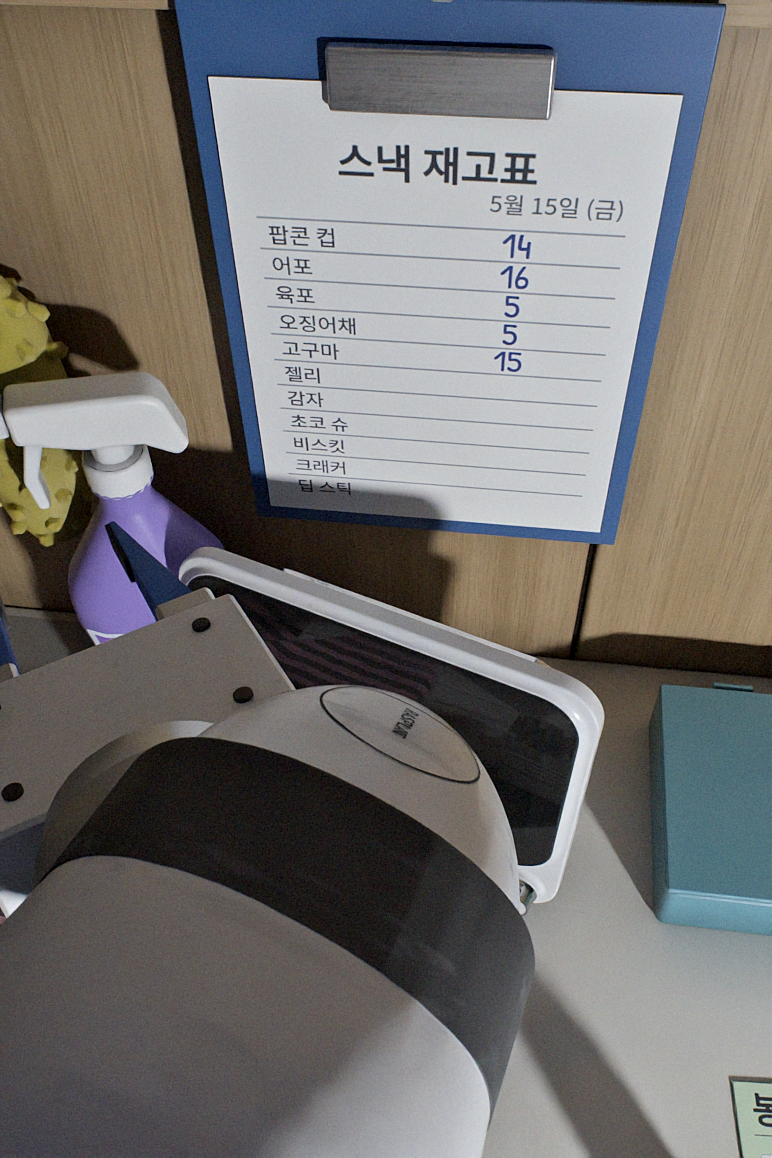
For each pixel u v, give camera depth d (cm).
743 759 63.0
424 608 71.8
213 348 57.5
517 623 71.7
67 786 28.8
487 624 72.2
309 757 19.6
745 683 71.9
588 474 57.9
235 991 13.3
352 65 42.3
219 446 62.9
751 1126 54.3
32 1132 11.5
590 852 64.3
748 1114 54.6
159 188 50.7
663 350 53.8
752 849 59.3
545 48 41.5
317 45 42.6
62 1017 12.7
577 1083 55.9
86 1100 11.8
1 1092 12.0
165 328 56.9
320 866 15.7
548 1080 56.0
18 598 77.1
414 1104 13.7
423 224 47.8
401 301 51.1
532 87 42.0
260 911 14.9
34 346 53.0
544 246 47.8
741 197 47.2
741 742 63.8
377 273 50.1
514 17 40.8
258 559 70.2
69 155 50.0
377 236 48.6
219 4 41.9
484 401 55.0
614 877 63.2
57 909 14.7
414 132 44.6
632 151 44.0
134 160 49.7
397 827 16.7
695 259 49.7
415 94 42.8
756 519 61.6
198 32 42.8
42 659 74.5
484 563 67.6
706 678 72.2
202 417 61.4
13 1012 12.9
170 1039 12.5
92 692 33.6
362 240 48.8
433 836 16.9
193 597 37.9
